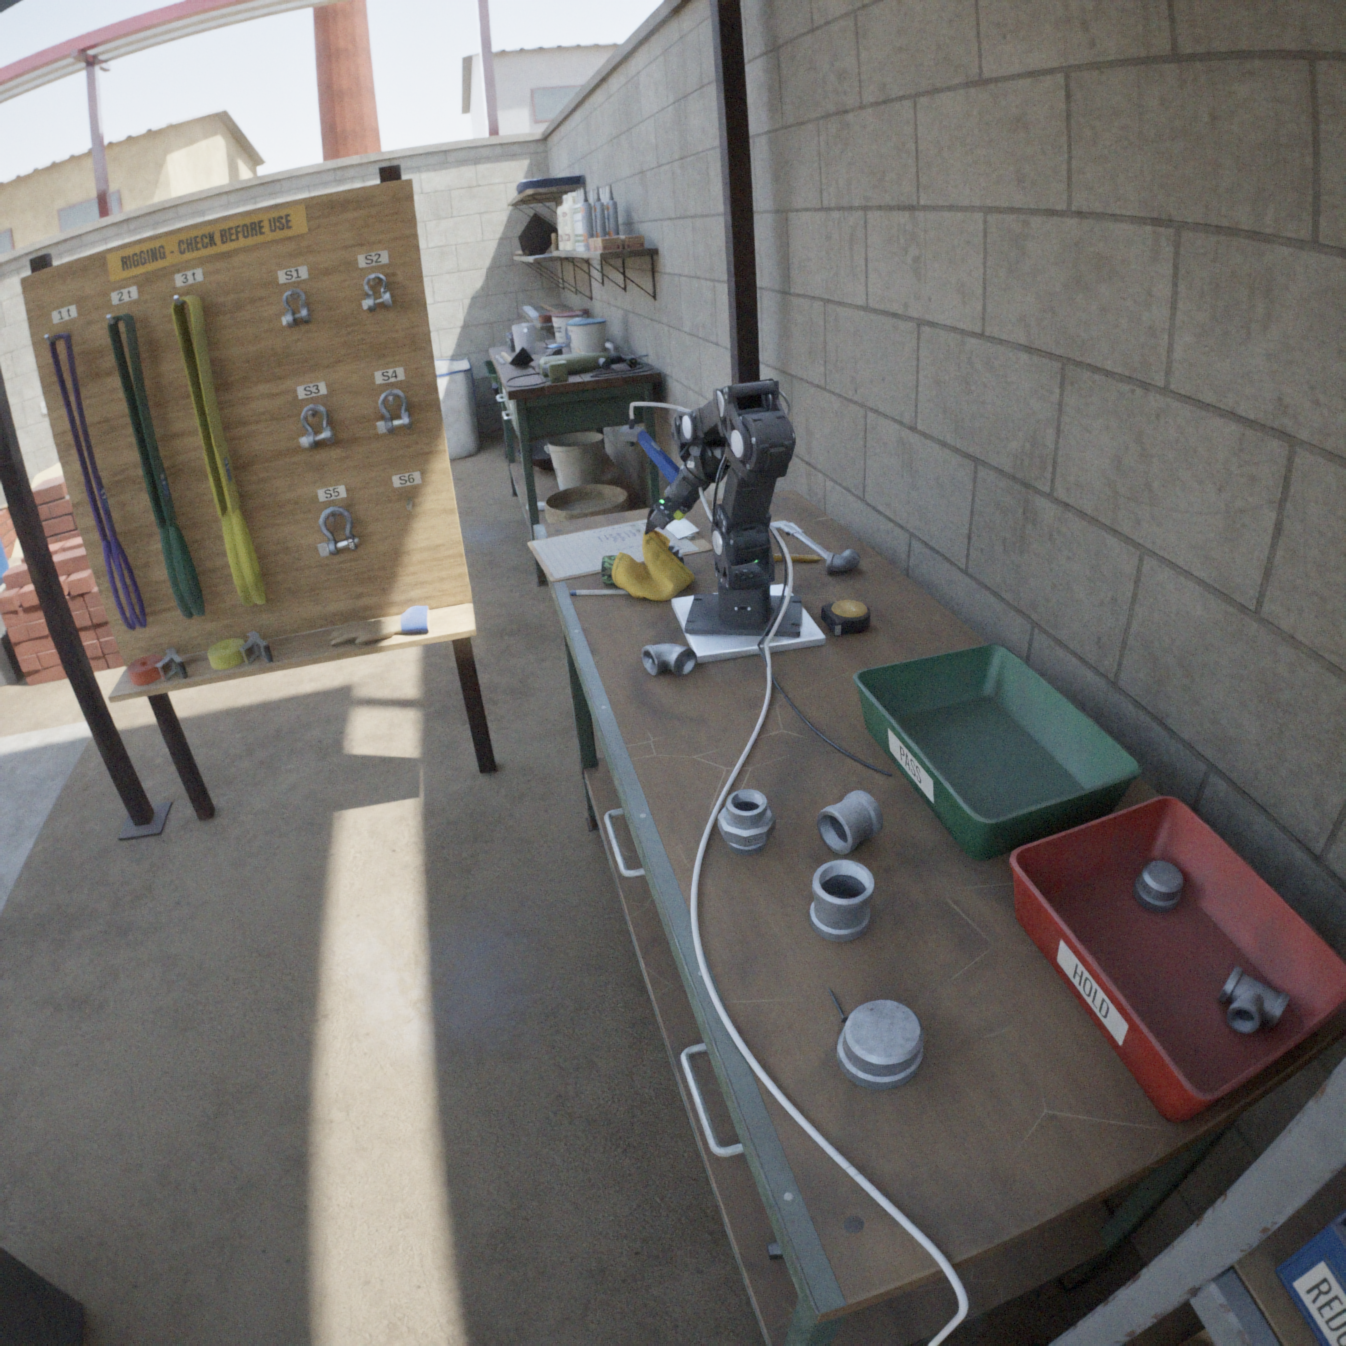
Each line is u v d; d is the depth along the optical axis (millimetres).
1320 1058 677
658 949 1526
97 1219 1110
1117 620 1025
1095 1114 543
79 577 2933
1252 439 728
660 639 1304
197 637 1969
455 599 2106
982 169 1065
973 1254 463
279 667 1904
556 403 3178
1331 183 515
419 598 2080
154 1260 1060
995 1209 490
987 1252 472
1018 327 1101
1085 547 1067
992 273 1124
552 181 4216
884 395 1561
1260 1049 547
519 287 5720
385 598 2057
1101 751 877
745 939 764
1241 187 631
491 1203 1243
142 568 1846
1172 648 923
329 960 1767
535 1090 1461
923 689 1065
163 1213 1154
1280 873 763
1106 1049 595
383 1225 1193
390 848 2114
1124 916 719
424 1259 1138
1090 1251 880
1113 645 1041
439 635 1972
